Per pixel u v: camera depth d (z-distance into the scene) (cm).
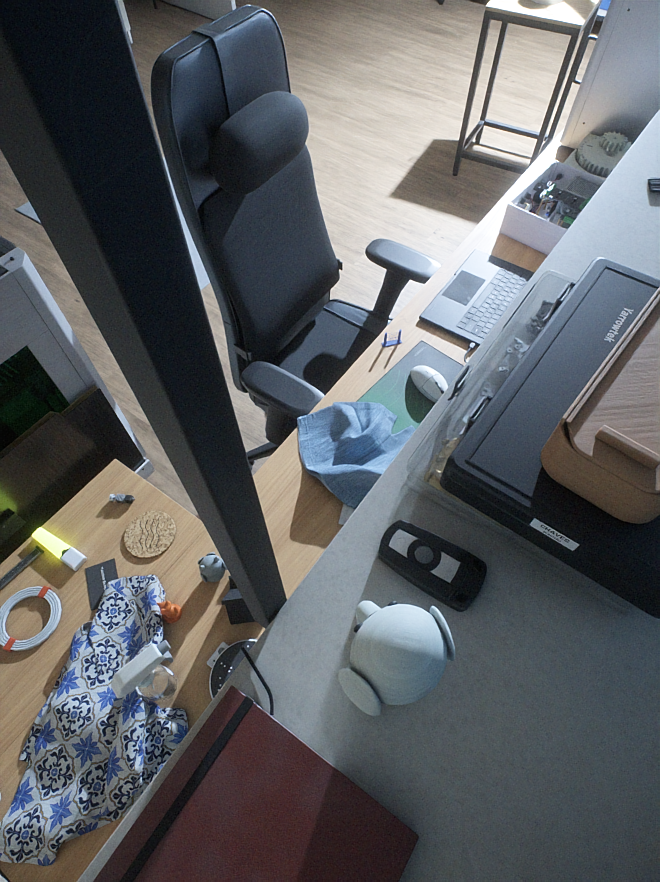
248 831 30.0
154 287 12.5
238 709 33.0
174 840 29.8
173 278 12.9
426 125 326.9
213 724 32.7
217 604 98.1
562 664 35.9
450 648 28.2
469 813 31.7
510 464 36.2
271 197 130.7
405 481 43.2
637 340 36.0
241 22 106.8
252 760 31.7
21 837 79.2
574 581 38.8
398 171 302.5
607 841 31.0
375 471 105.9
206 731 32.5
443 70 361.6
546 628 37.1
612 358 34.9
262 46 112.6
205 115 108.5
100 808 81.0
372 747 33.4
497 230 153.8
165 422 17.0
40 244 270.4
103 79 9.2
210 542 104.4
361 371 126.9
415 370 123.1
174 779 31.3
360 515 41.6
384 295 169.0
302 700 34.8
